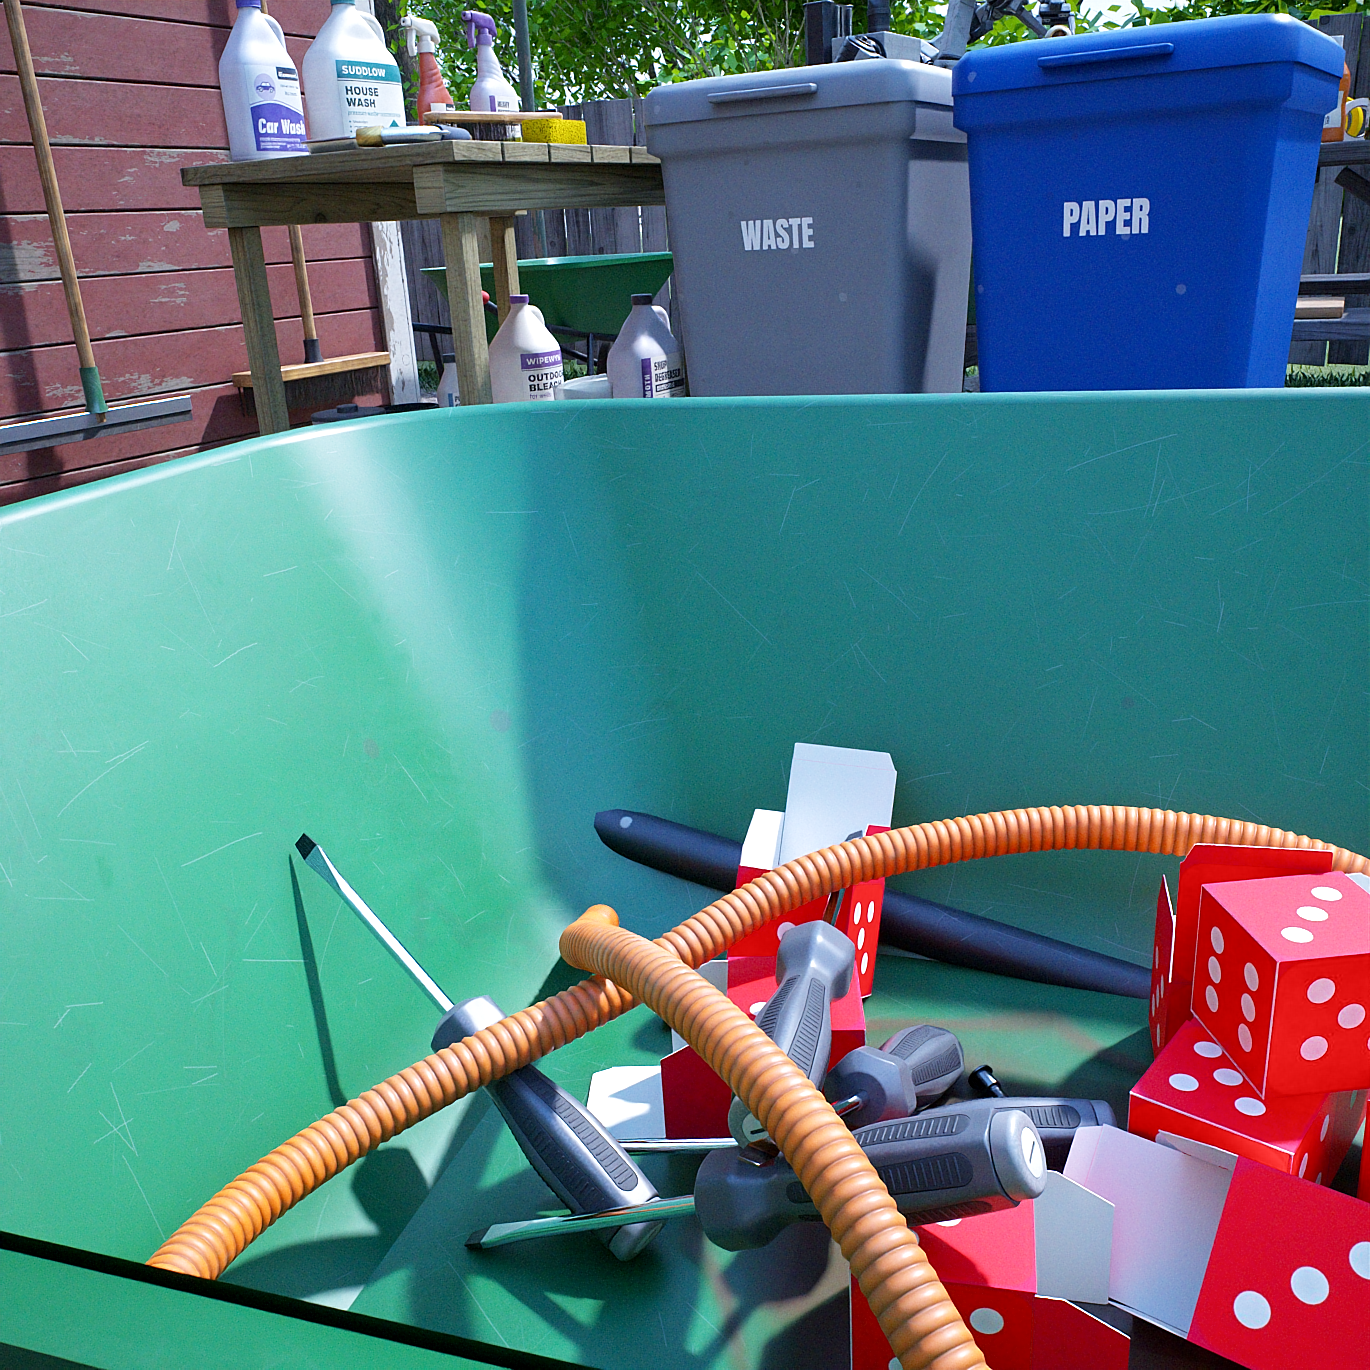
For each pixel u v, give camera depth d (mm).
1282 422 585
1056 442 615
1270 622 582
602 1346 404
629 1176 434
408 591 648
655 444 677
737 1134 388
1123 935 585
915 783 625
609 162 2293
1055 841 516
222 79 2185
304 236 3141
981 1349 360
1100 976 571
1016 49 1867
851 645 639
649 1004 401
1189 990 481
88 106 2617
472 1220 459
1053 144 1891
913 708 628
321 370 3127
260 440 629
